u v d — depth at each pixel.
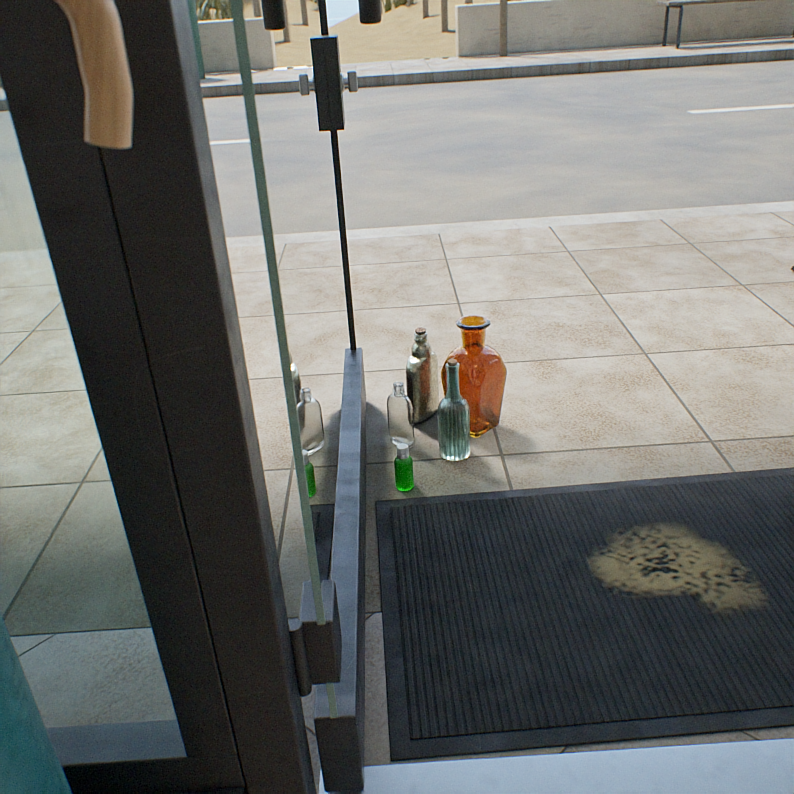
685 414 1.573
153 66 0.464
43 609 1.171
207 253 0.519
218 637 0.681
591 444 1.493
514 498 1.344
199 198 0.502
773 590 1.112
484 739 0.923
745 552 1.187
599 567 1.176
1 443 1.627
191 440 0.586
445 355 1.885
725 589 1.119
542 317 2.060
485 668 1.016
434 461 1.471
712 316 2.002
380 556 1.230
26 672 1.062
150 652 1.082
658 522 1.263
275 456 1.520
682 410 1.587
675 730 0.919
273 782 0.774
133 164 0.491
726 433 1.500
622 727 0.927
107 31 0.377
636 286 2.222
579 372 1.765
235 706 0.722
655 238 2.606
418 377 1.540
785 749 0.891
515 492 1.362
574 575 1.163
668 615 1.081
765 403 1.593
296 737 0.746
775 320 1.957
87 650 1.092
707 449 1.454
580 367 1.787
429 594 1.145
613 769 0.881
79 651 1.091
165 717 0.982
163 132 0.482
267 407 1.701
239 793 0.773
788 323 1.937
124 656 1.078
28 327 2.209
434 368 1.571
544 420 1.583
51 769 0.560
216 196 0.540
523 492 1.361
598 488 1.359
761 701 0.946
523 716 0.947
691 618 1.073
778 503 1.289
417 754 0.911
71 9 0.370
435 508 1.331
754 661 1.001
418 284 2.341
